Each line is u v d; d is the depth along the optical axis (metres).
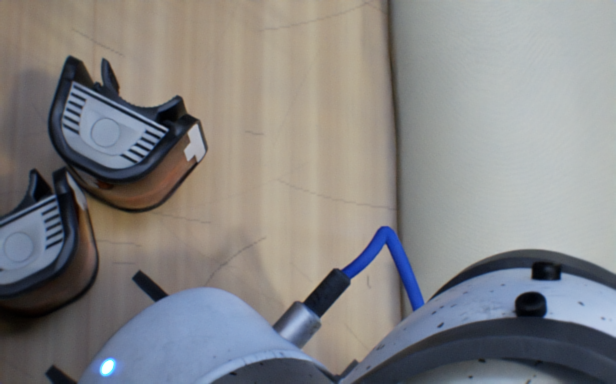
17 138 0.581
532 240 0.553
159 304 0.464
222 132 0.582
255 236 0.573
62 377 0.483
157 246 0.572
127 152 0.525
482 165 0.553
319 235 0.573
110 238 0.573
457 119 0.558
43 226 0.519
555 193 0.561
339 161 0.580
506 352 0.263
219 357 0.438
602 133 0.573
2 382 0.561
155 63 0.588
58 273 0.515
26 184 0.577
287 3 0.593
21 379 0.562
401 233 0.564
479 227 0.548
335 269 0.461
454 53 0.564
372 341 0.565
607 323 0.283
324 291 0.459
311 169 0.579
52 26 0.591
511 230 0.550
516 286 0.298
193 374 0.436
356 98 0.585
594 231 0.565
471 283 0.310
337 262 0.571
